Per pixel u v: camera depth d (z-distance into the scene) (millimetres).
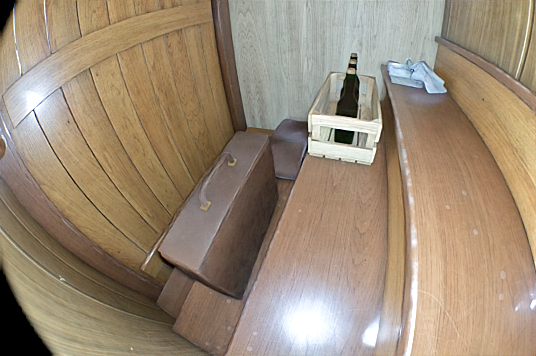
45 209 182
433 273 178
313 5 743
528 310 78
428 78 592
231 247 382
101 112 398
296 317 286
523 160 224
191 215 345
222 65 966
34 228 114
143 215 609
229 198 382
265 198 579
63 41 191
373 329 255
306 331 263
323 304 306
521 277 125
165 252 277
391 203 454
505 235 188
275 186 669
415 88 611
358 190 524
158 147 674
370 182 544
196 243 300
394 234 369
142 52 497
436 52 711
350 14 731
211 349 313
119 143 487
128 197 537
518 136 244
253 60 993
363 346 230
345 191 523
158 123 655
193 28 699
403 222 335
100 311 145
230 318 399
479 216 227
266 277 350
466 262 177
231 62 984
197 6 648
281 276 353
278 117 1193
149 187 642
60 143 261
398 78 646
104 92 393
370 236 417
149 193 642
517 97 244
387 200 493
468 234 208
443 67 649
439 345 106
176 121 753
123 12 355
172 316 480
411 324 137
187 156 857
